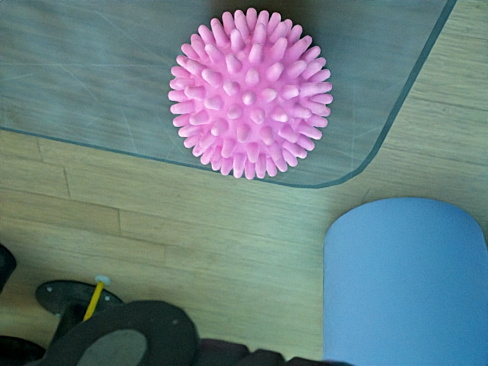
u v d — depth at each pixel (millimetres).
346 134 231
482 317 1068
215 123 161
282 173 256
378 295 1117
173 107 183
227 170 179
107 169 1347
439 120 1084
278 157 166
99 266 1757
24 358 2308
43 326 2210
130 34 205
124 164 1322
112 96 231
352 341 1094
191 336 56
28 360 2319
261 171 172
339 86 211
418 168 1200
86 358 57
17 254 1756
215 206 1413
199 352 56
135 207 1464
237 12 176
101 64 218
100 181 1391
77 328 62
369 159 242
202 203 1410
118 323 61
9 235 1665
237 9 190
